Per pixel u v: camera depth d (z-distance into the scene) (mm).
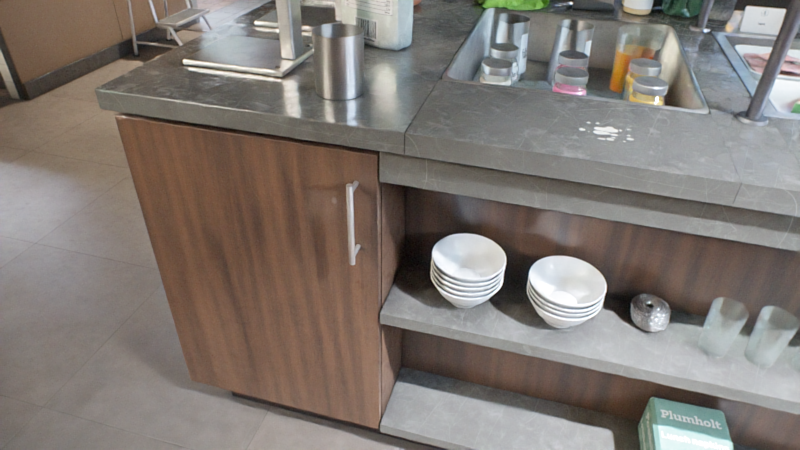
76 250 2104
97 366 1659
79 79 3509
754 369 1069
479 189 941
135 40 3819
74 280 1966
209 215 1145
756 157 866
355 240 1080
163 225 1197
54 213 2299
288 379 1382
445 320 1152
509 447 1335
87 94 3318
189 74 1082
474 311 1176
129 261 2061
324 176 1016
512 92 1052
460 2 1610
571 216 1139
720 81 1140
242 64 1100
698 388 1052
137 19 3942
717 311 1171
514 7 1577
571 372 1375
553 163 859
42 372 1635
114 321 1810
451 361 1464
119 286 1948
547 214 1151
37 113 3082
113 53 3765
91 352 1702
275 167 1034
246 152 1032
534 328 1141
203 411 1543
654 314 1120
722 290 1141
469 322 1149
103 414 1525
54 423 1498
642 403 1370
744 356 1095
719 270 1118
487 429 1374
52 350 1704
